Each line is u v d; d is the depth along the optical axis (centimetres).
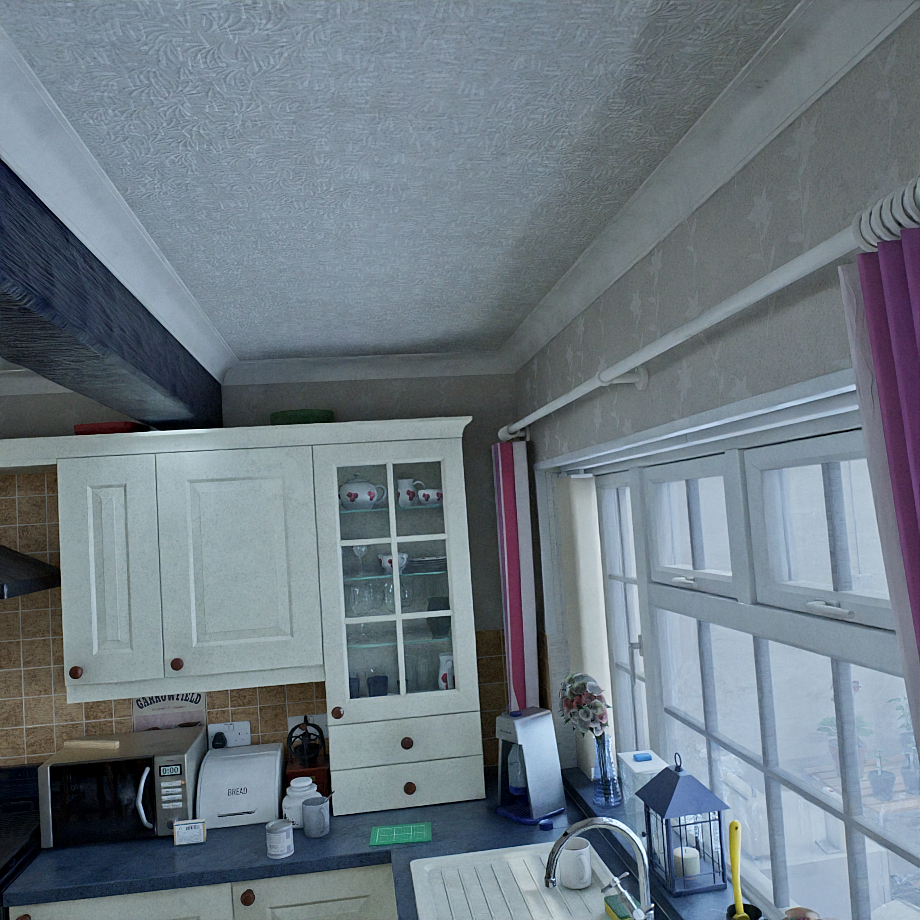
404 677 247.9
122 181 127.6
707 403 138.5
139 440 240.7
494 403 292.5
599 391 197.4
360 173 131.2
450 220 155.3
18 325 121.4
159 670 237.6
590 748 241.9
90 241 135.6
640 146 127.8
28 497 266.2
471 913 177.6
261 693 271.8
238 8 86.5
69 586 235.9
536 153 128.1
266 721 271.3
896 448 72.0
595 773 241.3
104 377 166.4
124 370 161.9
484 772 274.1
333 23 90.5
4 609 262.2
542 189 142.9
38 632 263.2
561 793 233.8
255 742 270.2
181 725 267.0
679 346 148.7
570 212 154.9
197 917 209.9
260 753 256.3
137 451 241.7
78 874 209.6
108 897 206.5
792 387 110.2
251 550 244.3
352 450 251.2
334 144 120.3
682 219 142.9
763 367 119.1
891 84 87.5
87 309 135.0
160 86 100.5
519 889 187.6
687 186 137.2
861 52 91.3
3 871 217.5
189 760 237.0
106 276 147.1
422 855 209.8
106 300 146.5
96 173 122.3
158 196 134.2
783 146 109.9
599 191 145.4
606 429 193.7
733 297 107.2
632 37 97.1
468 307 223.0
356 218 151.0
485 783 262.8
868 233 77.2
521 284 203.4
